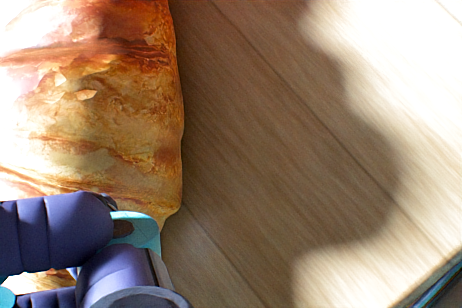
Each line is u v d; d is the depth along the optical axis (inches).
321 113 7.54
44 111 6.50
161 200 7.13
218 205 7.73
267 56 7.76
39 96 6.51
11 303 4.98
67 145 6.51
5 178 6.92
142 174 6.79
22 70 6.63
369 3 7.52
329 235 7.38
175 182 7.23
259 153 7.67
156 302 4.14
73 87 6.51
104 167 6.59
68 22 6.89
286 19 7.74
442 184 7.14
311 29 7.66
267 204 7.59
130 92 6.66
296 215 7.50
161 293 4.26
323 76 7.57
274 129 7.65
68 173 6.59
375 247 7.25
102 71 6.59
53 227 4.67
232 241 7.65
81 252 4.75
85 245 4.74
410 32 7.38
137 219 5.22
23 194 6.86
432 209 7.14
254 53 7.80
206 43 7.96
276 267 7.49
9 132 6.62
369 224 7.29
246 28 7.85
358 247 7.29
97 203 4.88
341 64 7.53
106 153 6.58
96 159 6.56
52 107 6.49
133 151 6.67
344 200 7.38
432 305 24.55
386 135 7.34
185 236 7.79
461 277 24.41
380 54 7.44
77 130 6.51
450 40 7.26
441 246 7.08
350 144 7.42
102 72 6.59
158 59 7.00
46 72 6.53
